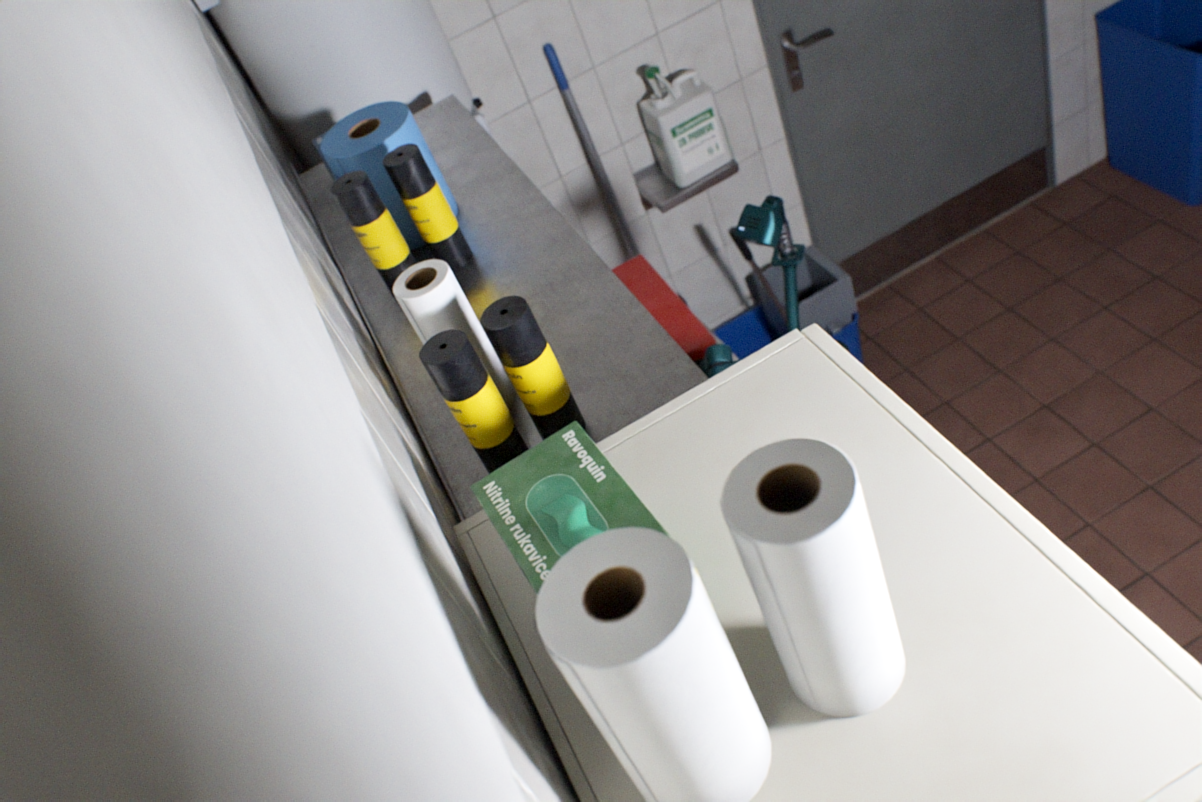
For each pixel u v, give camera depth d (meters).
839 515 0.713
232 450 0.425
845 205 3.632
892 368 3.605
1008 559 0.911
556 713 0.945
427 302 1.340
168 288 0.476
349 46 2.222
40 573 0.216
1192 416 3.104
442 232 1.726
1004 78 3.617
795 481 0.767
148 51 0.910
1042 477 3.119
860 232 3.724
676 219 3.385
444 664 0.633
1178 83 3.420
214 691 0.270
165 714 0.236
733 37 3.127
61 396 0.281
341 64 2.237
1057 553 0.905
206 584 0.309
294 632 0.368
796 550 0.713
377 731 0.401
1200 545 2.821
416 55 2.322
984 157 3.770
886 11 3.291
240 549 0.361
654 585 0.720
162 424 0.354
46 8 0.566
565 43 2.932
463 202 1.924
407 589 0.654
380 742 0.397
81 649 0.215
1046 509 3.041
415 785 0.411
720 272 3.569
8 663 0.187
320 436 0.657
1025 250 3.801
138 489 0.298
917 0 3.314
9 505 0.220
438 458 1.462
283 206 1.428
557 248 1.727
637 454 1.135
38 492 0.236
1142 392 3.218
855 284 3.843
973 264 3.835
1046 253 3.757
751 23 3.126
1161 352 3.300
